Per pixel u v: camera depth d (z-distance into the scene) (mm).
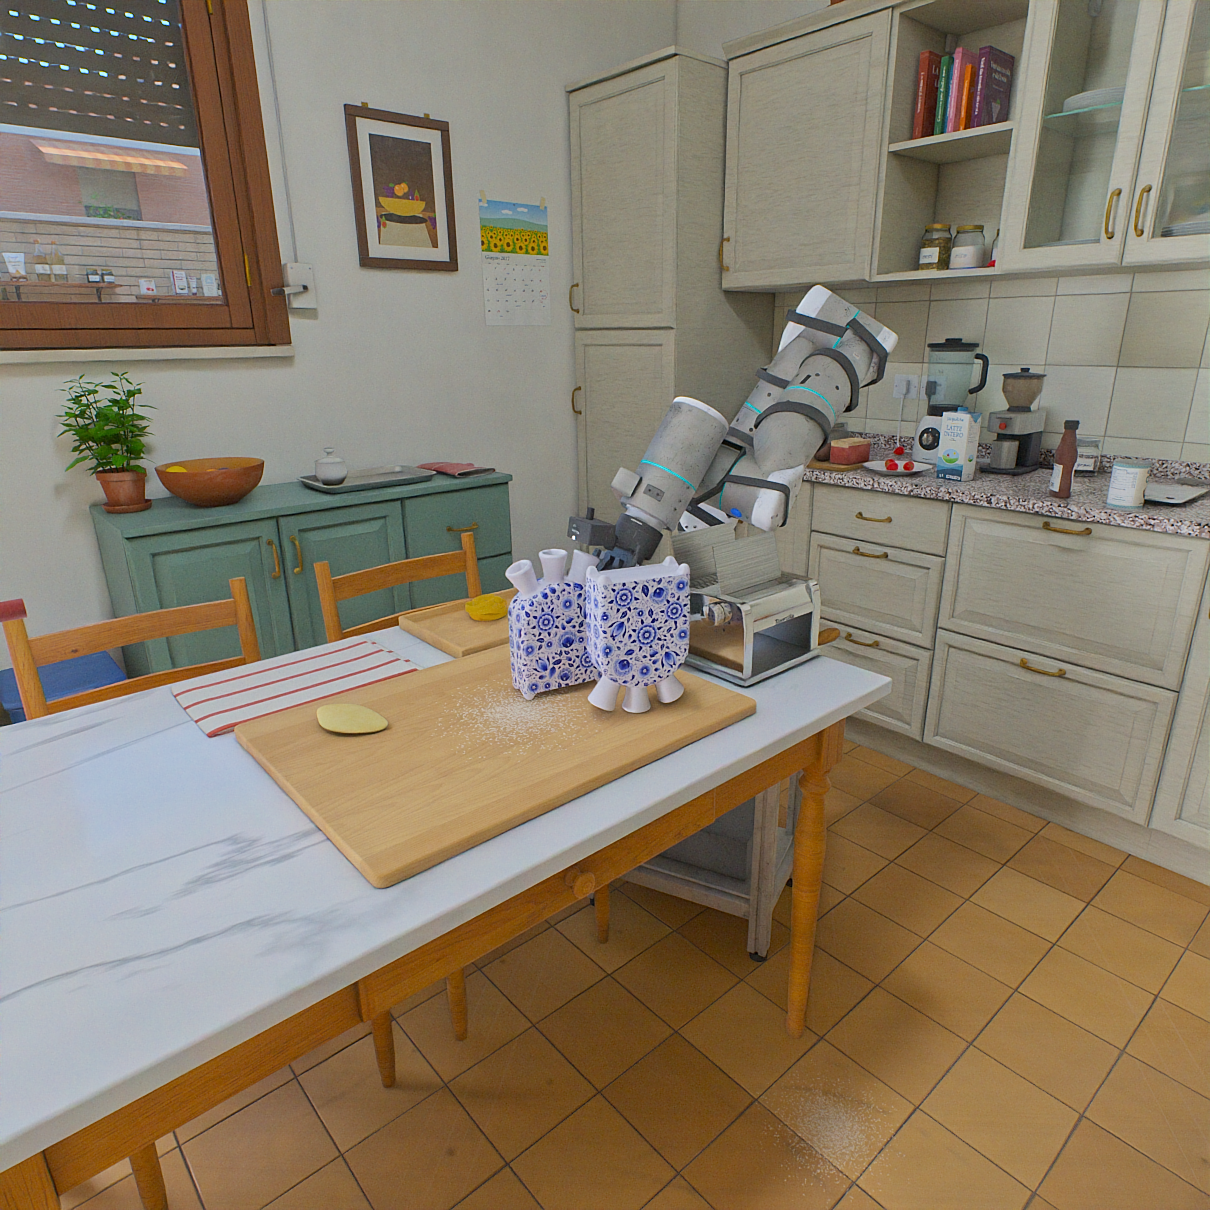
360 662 1400
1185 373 2208
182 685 1316
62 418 2175
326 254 2527
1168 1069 1490
